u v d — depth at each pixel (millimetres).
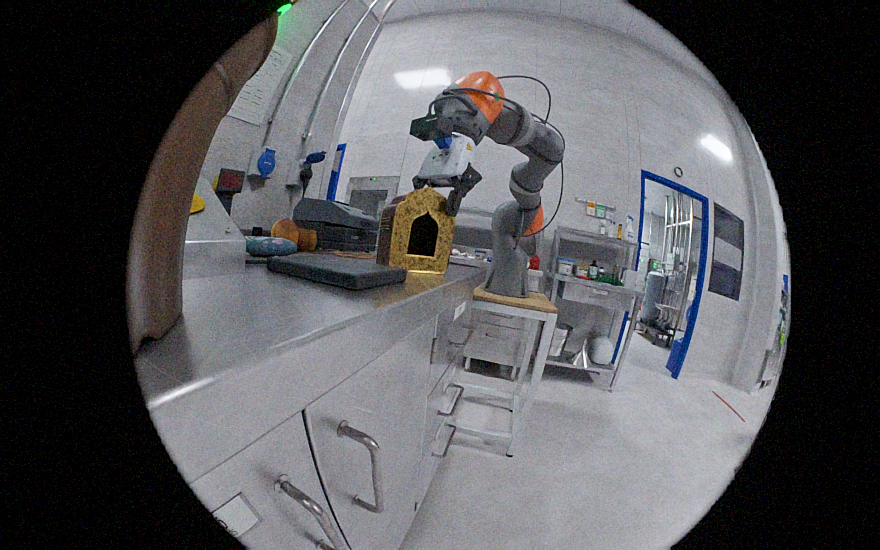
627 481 787
